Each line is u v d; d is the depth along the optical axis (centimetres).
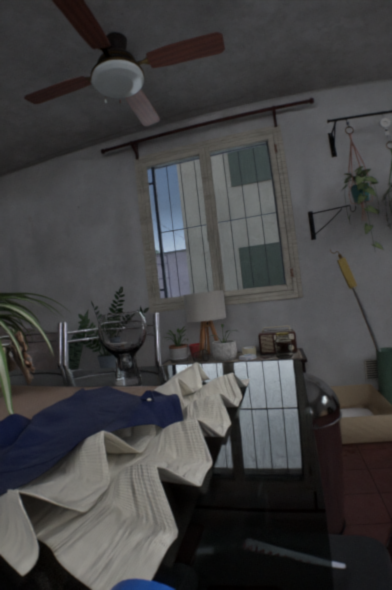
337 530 98.6
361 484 127.1
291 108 231.4
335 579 38.5
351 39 170.5
